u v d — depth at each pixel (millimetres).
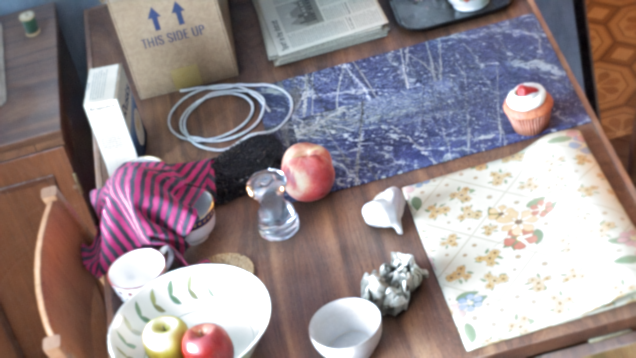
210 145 2617
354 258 2317
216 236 2426
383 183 2440
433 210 2358
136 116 2623
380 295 2187
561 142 2386
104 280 2402
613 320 2106
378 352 2154
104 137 2557
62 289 2353
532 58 2607
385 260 2298
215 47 2722
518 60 2611
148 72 2736
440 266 2257
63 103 2856
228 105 2697
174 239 2371
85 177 2880
